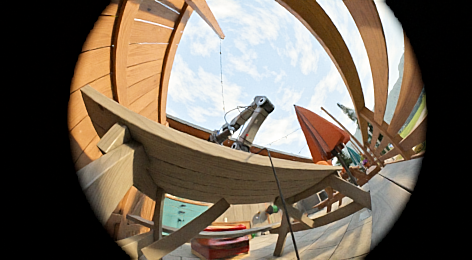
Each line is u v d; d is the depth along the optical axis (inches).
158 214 11.84
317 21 9.61
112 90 9.83
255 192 18.14
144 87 22.65
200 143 8.63
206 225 11.65
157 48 20.12
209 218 13.05
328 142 46.28
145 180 9.42
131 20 5.66
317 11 8.47
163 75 30.56
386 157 20.01
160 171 10.16
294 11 9.05
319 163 26.46
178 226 38.88
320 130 54.55
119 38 5.65
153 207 37.72
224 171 10.53
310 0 7.40
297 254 2.59
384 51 3.58
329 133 46.44
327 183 23.49
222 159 8.99
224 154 9.19
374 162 44.65
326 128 49.28
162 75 30.44
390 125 10.14
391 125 9.70
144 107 26.29
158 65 25.41
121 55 8.24
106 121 4.36
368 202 9.31
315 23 9.87
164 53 25.21
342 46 11.82
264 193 19.97
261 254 23.17
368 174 30.27
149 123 6.59
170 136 7.22
